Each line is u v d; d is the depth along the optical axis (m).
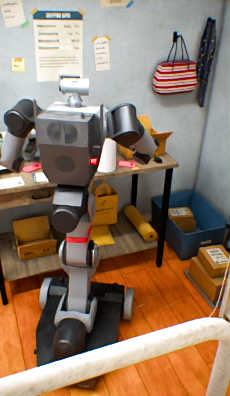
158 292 2.583
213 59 2.742
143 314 2.415
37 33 2.246
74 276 1.999
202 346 2.222
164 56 2.598
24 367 2.081
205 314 2.429
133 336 2.270
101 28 2.360
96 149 1.530
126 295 2.286
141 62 2.562
